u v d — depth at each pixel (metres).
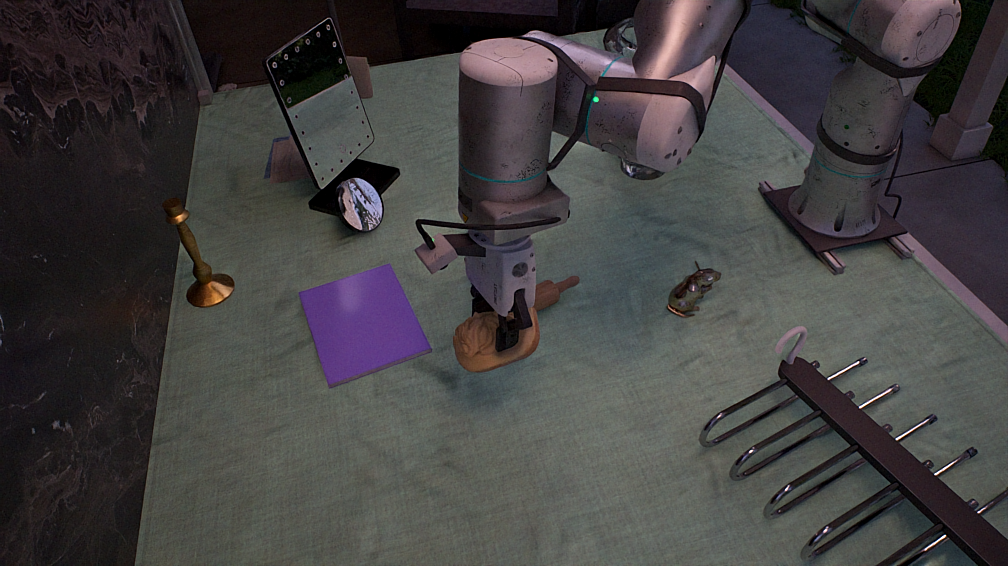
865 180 1.198
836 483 0.940
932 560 0.856
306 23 4.241
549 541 0.903
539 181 0.761
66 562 0.749
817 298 1.192
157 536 0.936
